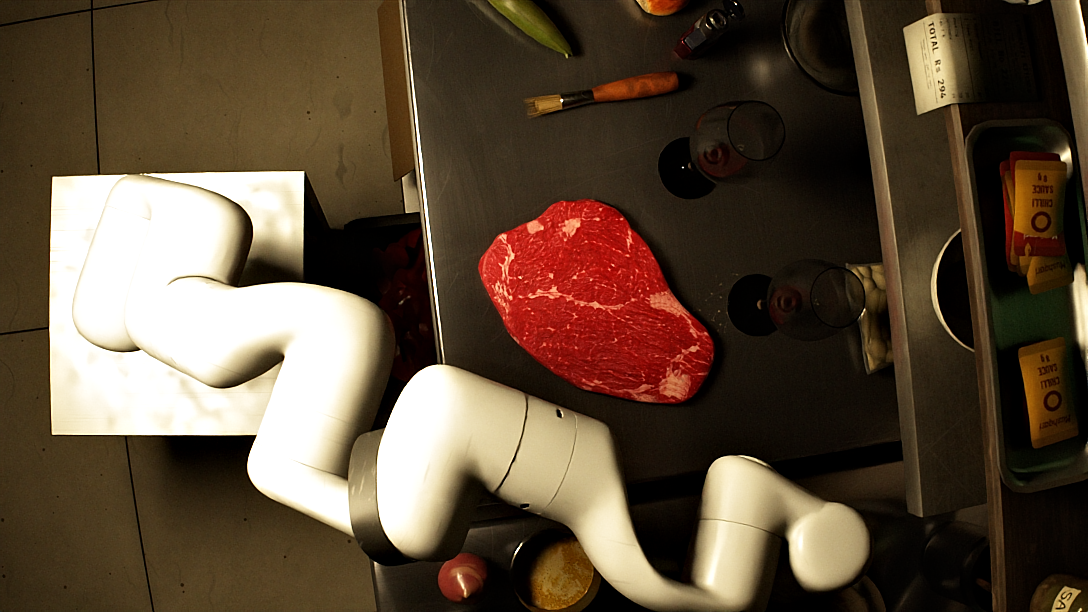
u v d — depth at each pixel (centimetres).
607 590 125.1
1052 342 74.1
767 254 122.3
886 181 82.9
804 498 86.5
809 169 123.3
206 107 194.4
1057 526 75.7
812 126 123.4
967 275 76.0
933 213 83.3
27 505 188.0
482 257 116.5
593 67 119.4
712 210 121.3
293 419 81.9
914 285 82.9
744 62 122.2
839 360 123.6
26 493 188.0
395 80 170.7
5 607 186.8
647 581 81.1
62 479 189.3
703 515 87.0
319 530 197.0
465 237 116.9
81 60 190.5
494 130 117.5
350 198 198.7
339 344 82.2
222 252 91.7
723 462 88.1
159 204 91.8
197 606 193.1
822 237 123.4
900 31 83.1
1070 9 55.9
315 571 196.8
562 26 118.9
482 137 117.3
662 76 118.1
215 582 193.7
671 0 116.6
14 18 188.2
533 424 79.5
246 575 194.7
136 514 191.7
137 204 96.4
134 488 191.6
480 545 122.8
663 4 116.9
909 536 131.3
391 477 77.2
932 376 83.1
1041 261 73.0
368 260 185.4
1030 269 72.9
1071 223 75.1
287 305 81.5
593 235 117.3
